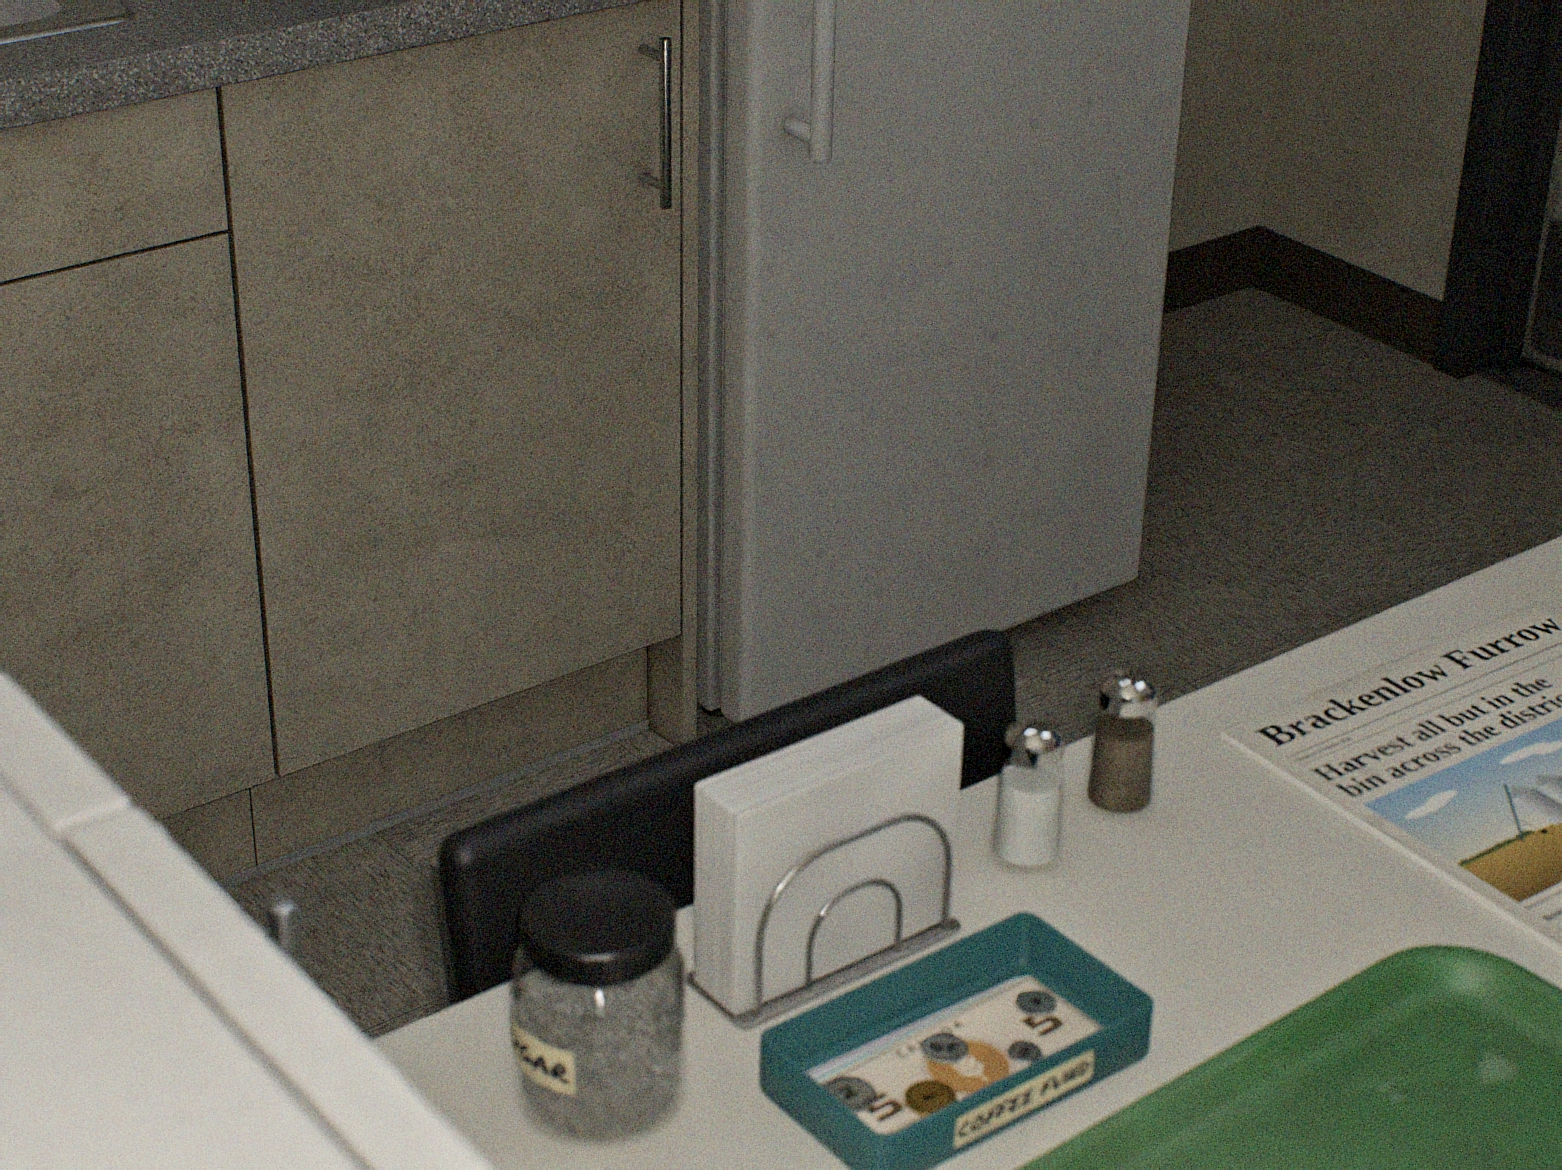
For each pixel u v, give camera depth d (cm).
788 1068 131.1
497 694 278.6
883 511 294.4
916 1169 128.5
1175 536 346.1
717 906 137.0
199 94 230.6
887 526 295.7
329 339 248.6
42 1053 81.3
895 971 137.5
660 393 276.0
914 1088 133.6
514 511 270.3
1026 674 315.2
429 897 274.3
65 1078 80.3
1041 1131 132.1
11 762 95.7
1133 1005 137.1
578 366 267.9
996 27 276.1
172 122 230.0
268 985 84.7
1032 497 308.7
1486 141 373.8
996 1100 130.2
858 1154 128.1
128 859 90.6
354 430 254.4
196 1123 78.7
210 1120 78.8
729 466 282.0
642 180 263.0
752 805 133.7
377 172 244.6
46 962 85.2
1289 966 144.2
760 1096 134.1
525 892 145.9
